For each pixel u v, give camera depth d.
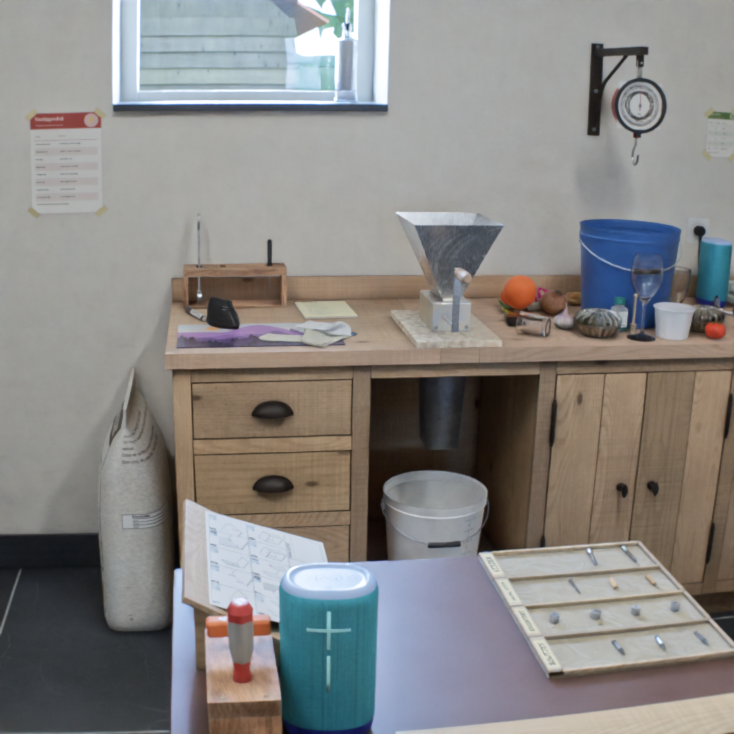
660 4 2.998
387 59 2.934
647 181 3.146
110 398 3.071
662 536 2.803
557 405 2.642
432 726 1.214
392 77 2.943
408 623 1.462
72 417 3.069
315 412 2.546
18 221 2.887
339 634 1.126
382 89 3.027
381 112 2.966
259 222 2.999
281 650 1.159
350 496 2.628
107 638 2.777
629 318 2.771
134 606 2.790
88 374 3.041
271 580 1.411
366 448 2.593
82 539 3.166
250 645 1.086
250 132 2.924
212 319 2.689
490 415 3.126
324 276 3.056
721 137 3.142
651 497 2.762
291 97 3.167
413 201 3.052
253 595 1.347
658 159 3.132
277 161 2.959
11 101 2.792
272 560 1.477
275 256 3.034
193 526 1.480
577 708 1.250
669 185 3.160
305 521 2.621
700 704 1.220
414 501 2.993
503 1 2.928
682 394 2.692
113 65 2.826
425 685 1.304
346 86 2.982
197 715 1.222
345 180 3.004
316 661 1.135
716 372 2.690
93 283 2.971
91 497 3.146
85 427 3.083
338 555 2.662
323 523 2.631
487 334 2.609
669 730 1.168
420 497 2.996
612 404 2.666
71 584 3.077
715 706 1.214
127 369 3.056
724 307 3.106
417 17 2.905
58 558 3.171
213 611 1.271
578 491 2.720
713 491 2.790
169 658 2.693
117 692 2.518
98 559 3.193
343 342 2.560
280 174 2.970
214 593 1.312
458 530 2.744
